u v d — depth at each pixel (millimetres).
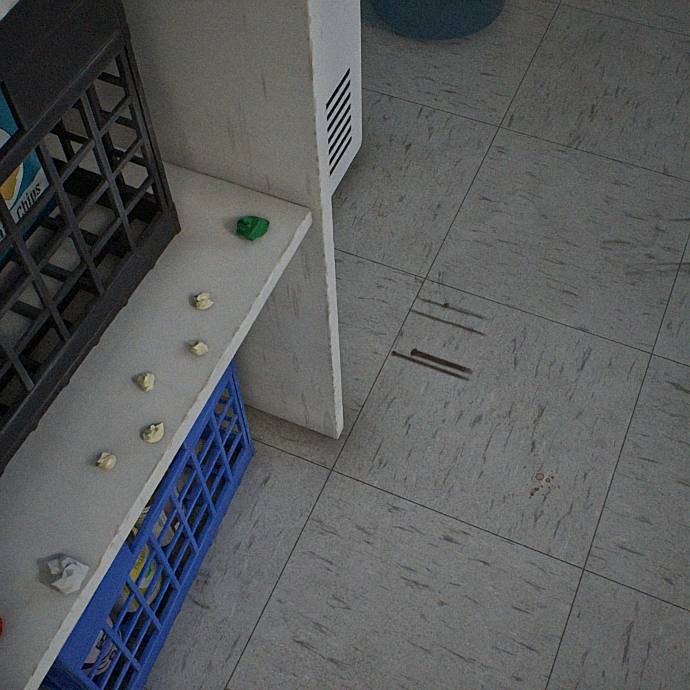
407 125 1434
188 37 699
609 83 1471
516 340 1221
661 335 1219
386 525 1091
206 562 1073
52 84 570
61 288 667
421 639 1020
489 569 1059
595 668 998
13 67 534
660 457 1127
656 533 1076
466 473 1123
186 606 1046
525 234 1315
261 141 759
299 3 629
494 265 1287
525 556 1066
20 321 748
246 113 740
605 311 1242
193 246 783
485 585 1049
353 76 1243
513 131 1421
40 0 534
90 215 805
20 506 663
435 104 1457
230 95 731
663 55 1501
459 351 1215
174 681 1003
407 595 1046
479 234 1317
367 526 1091
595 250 1296
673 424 1150
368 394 1184
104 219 802
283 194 803
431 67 1501
